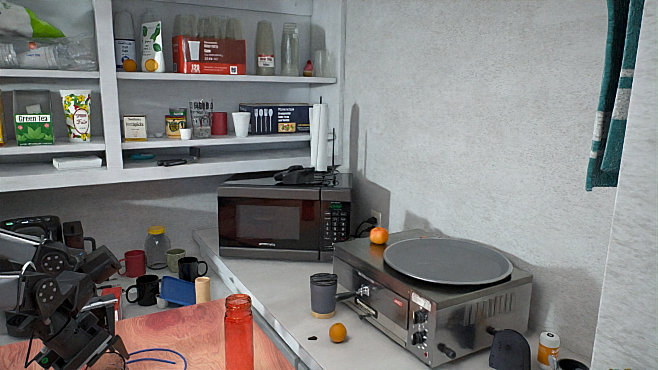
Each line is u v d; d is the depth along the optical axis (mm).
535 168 1360
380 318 1360
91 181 1743
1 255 994
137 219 2147
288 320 1441
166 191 2188
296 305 1538
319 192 1827
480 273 1329
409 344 1255
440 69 1654
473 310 1223
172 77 1836
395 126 1899
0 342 1518
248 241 1889
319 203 1838
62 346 863
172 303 1807
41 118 1666
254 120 2121
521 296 1322
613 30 400
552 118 1300
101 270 1084
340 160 2270
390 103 1914
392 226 1975
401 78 1841
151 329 1437
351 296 1372
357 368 1207
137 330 1430
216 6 2121
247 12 2213
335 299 1347
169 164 1851
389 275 1307
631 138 361
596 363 401
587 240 1244
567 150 1271
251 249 1891
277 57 2329
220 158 2079
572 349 1309
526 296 1334
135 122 1833
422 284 1251
